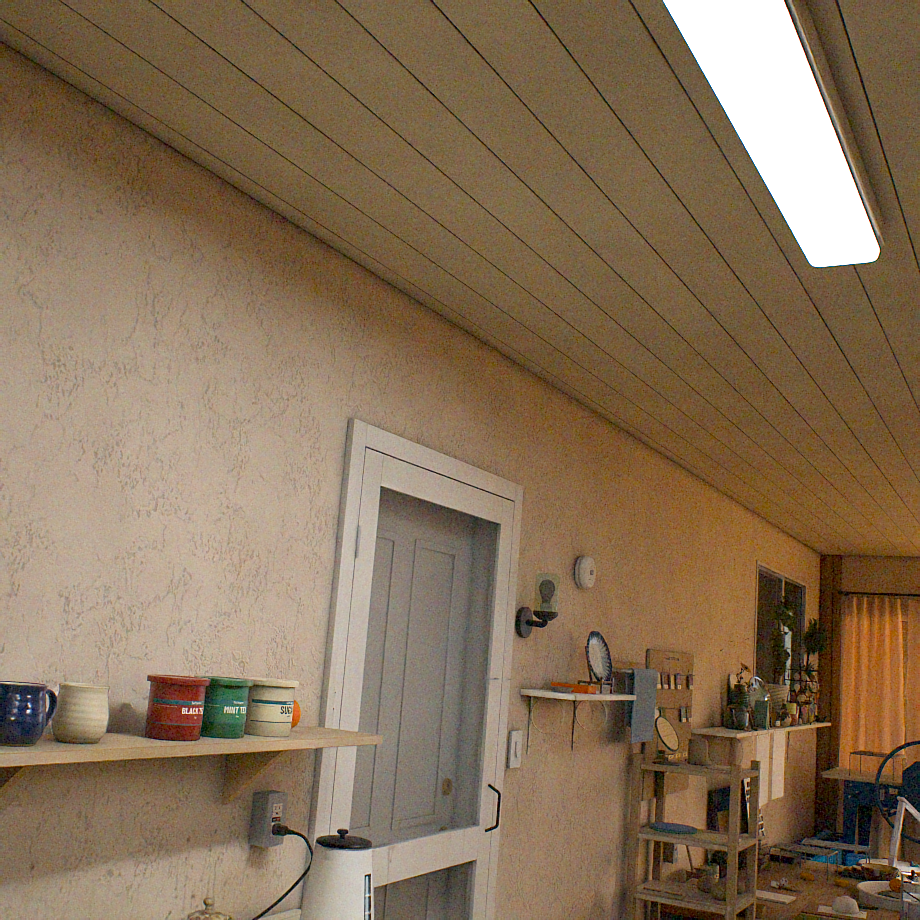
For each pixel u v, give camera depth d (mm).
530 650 3678
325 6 1666
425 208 2409
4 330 1839
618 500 4458
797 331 3050
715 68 1576
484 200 2341
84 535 1985
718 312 2945
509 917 3499
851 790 7083
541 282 2824
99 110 2034
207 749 1953
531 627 3644
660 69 1767
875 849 7761
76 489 1971
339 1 1650
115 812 2035
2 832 1812
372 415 2845
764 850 5871
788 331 3057
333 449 2687
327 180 2302
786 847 5745
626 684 4297
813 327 3004
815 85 1637
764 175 1908
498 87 1867
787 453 4721
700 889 4421
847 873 5726
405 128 2043
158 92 1976
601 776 4235
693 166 2101
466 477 3253
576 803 4008
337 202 2414
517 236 2535
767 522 6838
